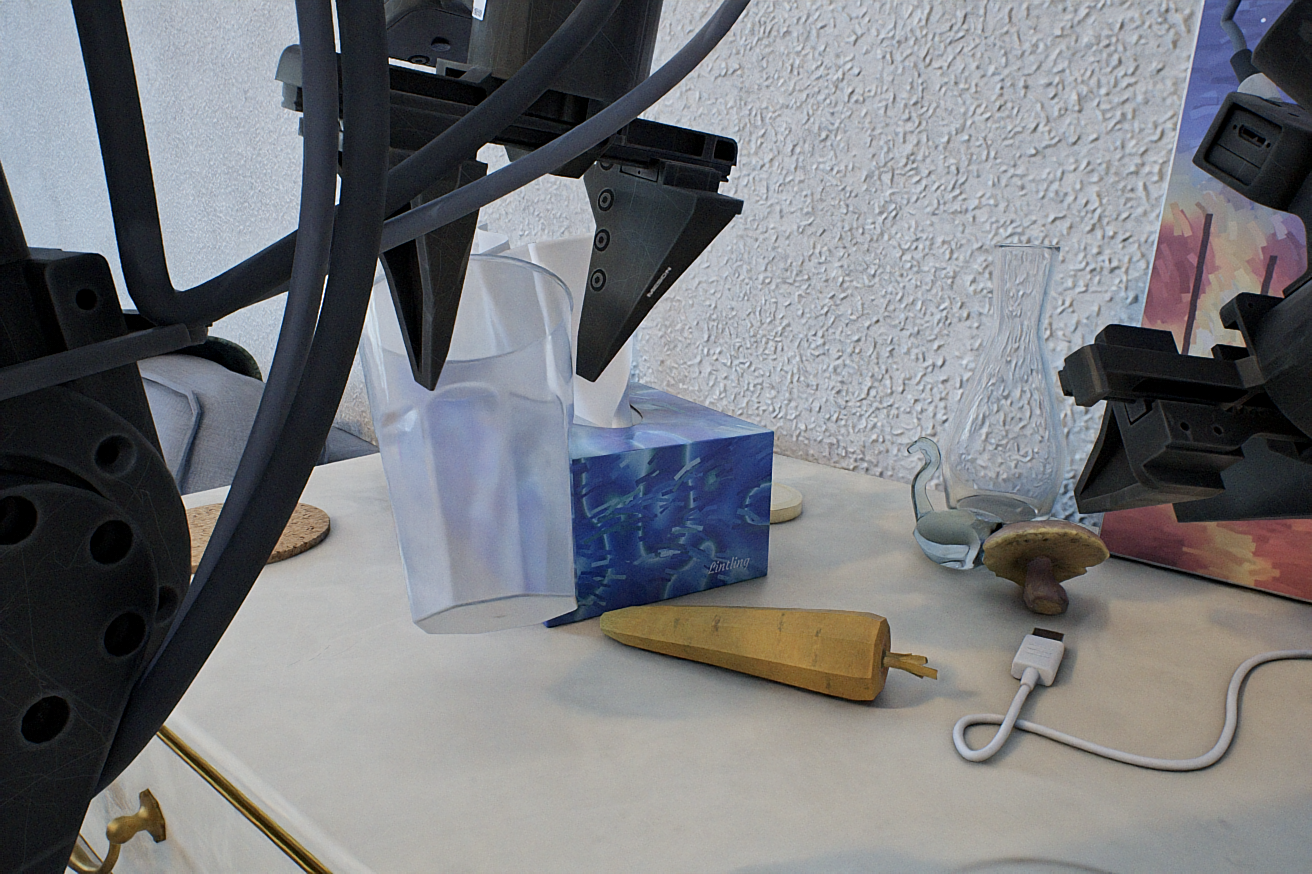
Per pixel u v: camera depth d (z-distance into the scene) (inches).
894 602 17.17
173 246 53.42
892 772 12.08
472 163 9.97
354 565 18.39
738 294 28.13
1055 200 21.72
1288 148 11.55
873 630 13.41
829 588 17.73
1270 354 11.23
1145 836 10.95
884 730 13.03
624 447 16.12
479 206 6.02
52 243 66.44
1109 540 19.45
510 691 13.86
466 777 11.81
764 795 11.57
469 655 14.91
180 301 5.09
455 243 10.48
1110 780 12.00
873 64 24.00
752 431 17.38
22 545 4.47
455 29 13.11
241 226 47.69
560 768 12.03
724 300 28.51
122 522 4.96
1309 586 17.25
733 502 17.37
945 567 18.85
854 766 12.20
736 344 28.52
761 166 26.77
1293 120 11.73
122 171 4.72
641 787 11.68
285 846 11.93
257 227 46.62
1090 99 20.84
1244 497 13.96
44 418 4.84
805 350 26.94
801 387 27.27
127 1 51.47
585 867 10.28
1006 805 11.47
